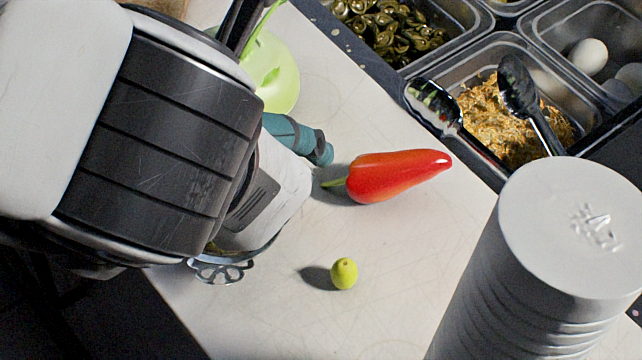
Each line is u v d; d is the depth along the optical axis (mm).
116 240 253
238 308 566
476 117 833
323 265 593
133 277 798
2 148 210
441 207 635
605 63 951
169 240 259
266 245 560
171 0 718
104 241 252
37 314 1542
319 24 759
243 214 416
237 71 267
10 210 222
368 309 577
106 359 1198
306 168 455
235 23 340
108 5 227
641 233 330
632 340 586
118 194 247
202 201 265
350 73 707
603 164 698
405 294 587
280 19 737
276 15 739
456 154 687
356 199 610
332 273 568
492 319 350
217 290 572
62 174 234
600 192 340
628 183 344
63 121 223
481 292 351
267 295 574
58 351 1505
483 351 371
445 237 619
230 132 265
